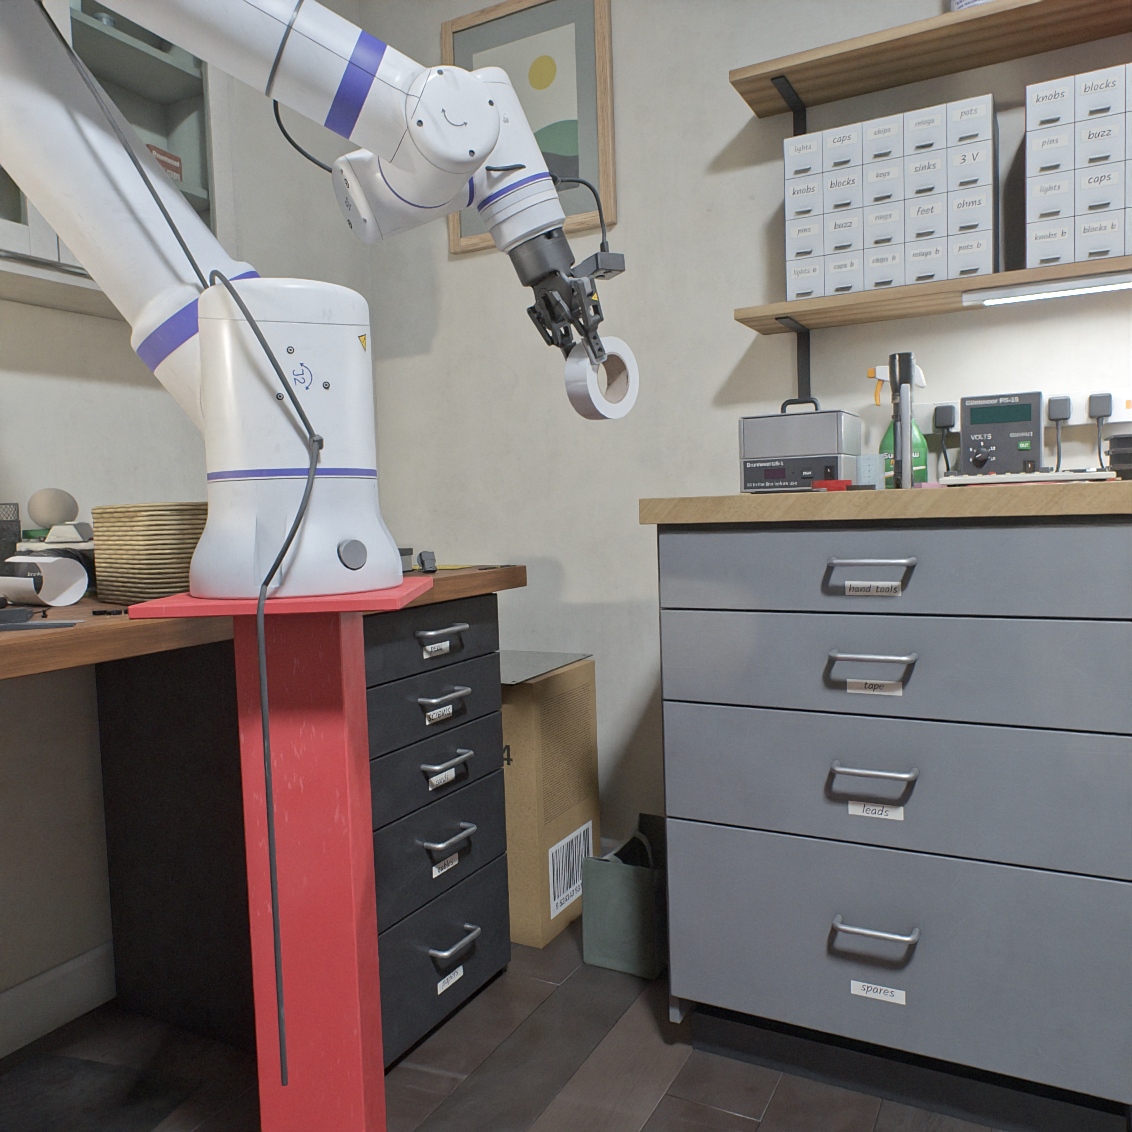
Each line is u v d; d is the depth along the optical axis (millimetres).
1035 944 1145
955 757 1174
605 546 2038
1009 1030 1166
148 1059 1460
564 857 1863
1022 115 1599
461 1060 1429
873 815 1227
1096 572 1085
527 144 1106
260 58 868
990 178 1469
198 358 956
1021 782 1140
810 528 1241
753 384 1856
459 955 1542
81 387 1612
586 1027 1509
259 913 872
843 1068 1329
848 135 1566
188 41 864
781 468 1560
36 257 1343
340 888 871
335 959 875
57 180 913
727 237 1860
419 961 1445
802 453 1542
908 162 1525
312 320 822
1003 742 1146
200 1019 1518
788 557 1257
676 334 1925
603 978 1664
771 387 1839
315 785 865
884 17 1692
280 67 874
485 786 1612
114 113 944
